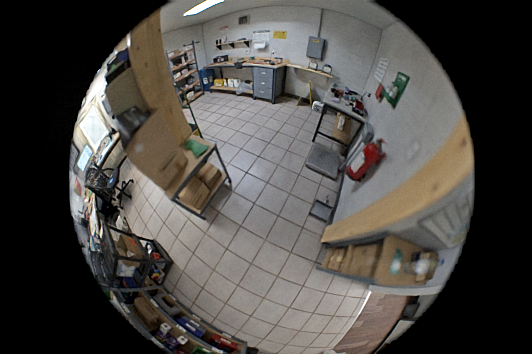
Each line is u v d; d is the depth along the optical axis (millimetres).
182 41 1374
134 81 336
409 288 327
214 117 2300
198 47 1941
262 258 1180
